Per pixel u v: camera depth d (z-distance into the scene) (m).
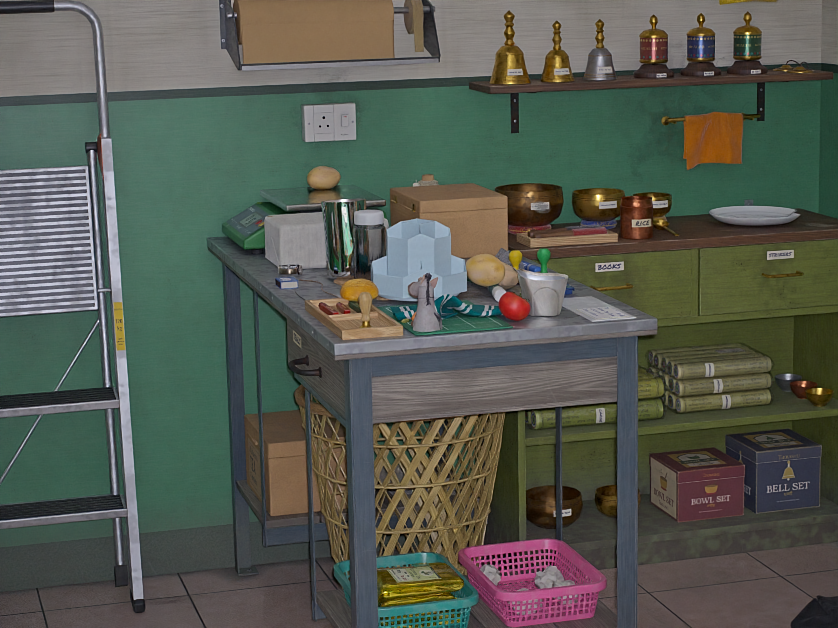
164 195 4.460
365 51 4.390
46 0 4.278
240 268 4.097
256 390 4.607
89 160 4.369
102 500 4.366
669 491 4.719
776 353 4.963
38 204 4.289
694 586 4.458
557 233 4.408
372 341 3.296
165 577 4.603
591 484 4.884
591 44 4.683
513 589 3.782
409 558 3.780
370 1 4.386
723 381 4.658
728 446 4.863
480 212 4.121
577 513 4.649
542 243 4.383
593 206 4.578
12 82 4.318
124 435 4.338
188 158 4.460
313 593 3.794
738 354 4.720
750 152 4.853
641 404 4.573
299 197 4.335
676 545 4.635
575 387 3.479
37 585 4.544
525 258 4.109
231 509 4.643
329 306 3.522
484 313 3.452
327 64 4.343
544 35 4.646
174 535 4.615
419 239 3.616
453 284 3.635
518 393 3.450
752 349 4.941
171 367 4.539
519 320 3.433
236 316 4.532
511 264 3.936
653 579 4.513
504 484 4.570
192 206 4.483
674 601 4.360
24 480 4.490
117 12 4.355
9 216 4.270
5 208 4.267
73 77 4.354
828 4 4.801
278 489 4.296
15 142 4.344
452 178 4.647
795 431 4.996
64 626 4.282
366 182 4.589
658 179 4.796
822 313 4.802
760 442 4.793
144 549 4.601
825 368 4.808
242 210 4.518
